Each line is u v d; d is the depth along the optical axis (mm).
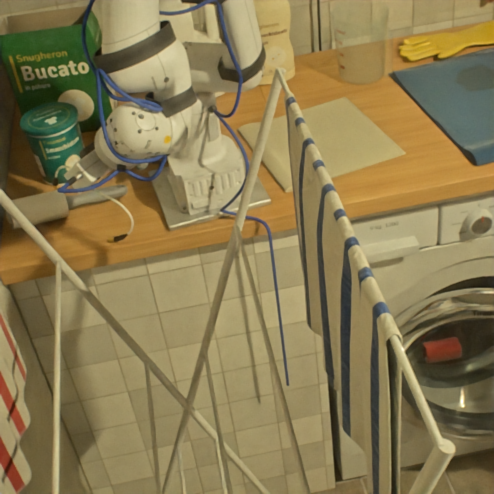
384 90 1751
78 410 1722
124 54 1124
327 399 1838
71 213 1532
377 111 1689
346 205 1468
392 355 718
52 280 1498
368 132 1626
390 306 1708
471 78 1739
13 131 1789
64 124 1530
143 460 1860
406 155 1558
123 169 1217
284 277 1590
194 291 1573
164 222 1480
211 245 1510
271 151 1596
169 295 1568
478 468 2055
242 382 1755
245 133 1662
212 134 1432
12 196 1596
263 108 1748
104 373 1668
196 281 1558
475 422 1823
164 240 1447
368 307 723
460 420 1827
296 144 995
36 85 1673
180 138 1203
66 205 1489
